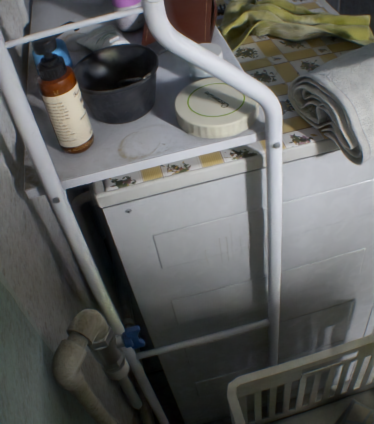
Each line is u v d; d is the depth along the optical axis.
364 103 0.557
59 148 0.589
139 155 0.561
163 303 0.794
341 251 0.804
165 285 0.761
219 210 0.669
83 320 0.512
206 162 0.613
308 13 0.799
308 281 0.842
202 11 0.693
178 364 0.954
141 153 0.563
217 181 0.631
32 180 0.557
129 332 0.560
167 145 0.567
